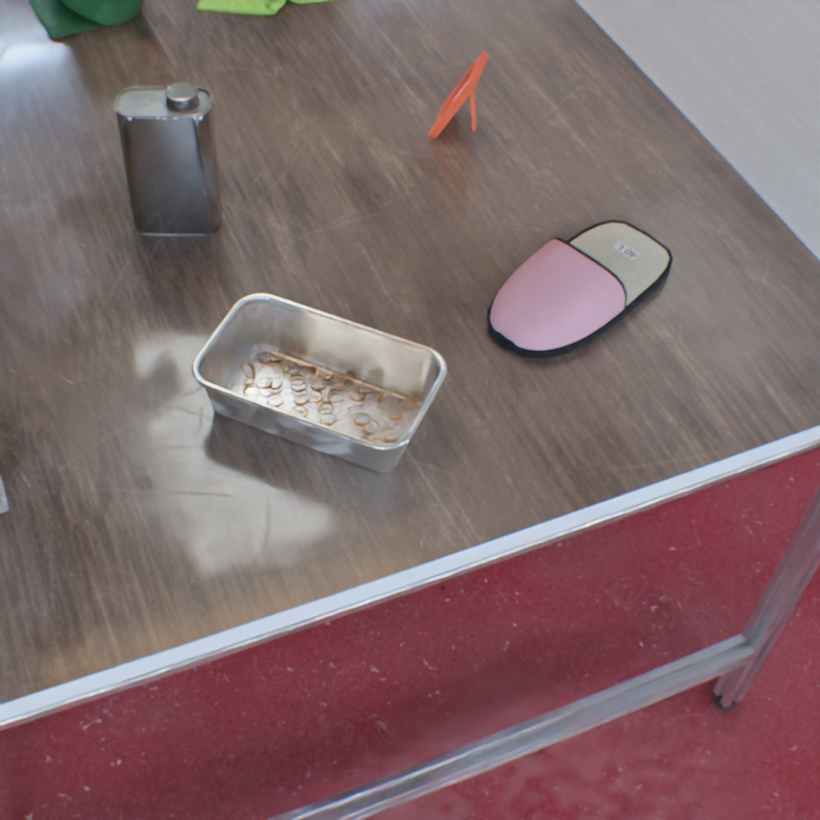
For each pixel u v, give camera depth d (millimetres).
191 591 1164
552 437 1307
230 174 1581
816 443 1386
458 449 1292
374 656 2074
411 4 1876
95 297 1422
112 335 1383
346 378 1351
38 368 1345
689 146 1661
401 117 1677
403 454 1285
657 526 2276
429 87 1728
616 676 2064
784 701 2040
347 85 1723
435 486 1258
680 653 2098
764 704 2036
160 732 1964
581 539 2251
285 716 1993
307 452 1282
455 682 2047
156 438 1286
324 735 1974
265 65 1750
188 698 2007
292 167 1595
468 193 1573
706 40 1607
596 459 1290
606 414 1332
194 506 1230
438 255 1492
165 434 1290
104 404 1314
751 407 1347
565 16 1872
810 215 1508
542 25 1851
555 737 1764
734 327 1430
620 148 1651
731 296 1465
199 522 1217
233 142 1626
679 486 1298
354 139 1640
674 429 1321
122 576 1171
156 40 1786
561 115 1696
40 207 1526
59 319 1397
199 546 1198
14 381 1331
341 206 1546
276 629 1199
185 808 1880
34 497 1229
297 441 1280
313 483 1255
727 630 2131
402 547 1207
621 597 2170
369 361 1331
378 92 1715
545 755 1964
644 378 1370
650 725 2005
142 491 1240
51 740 1945
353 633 2103
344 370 1352
